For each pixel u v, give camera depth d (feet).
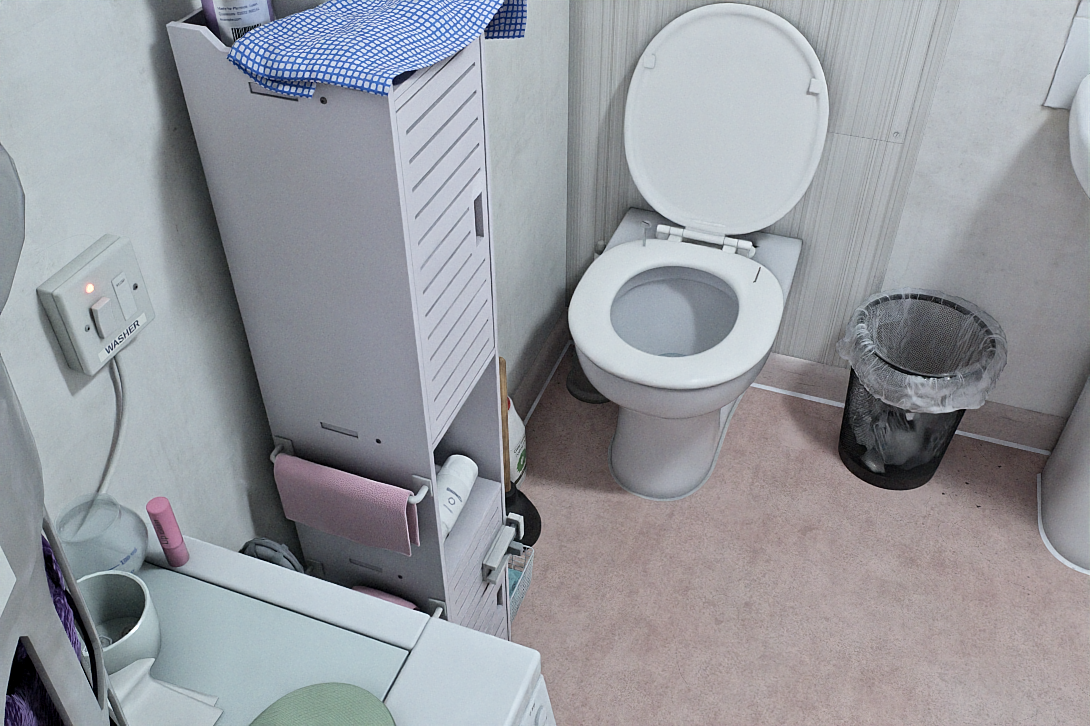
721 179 6.047
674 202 6.215
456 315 3.344
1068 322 6.075
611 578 5.916
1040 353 6.274
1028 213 5.742
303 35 2.647
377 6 2.846
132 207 2.787
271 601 2.481
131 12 2.615
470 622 4.353
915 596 5.799
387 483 3.586
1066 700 5.287
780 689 5.351
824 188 6.104
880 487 6.435
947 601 5.771
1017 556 6.013
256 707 2.260
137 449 3.051
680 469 6.275
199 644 2.387
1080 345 6.141
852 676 5.407
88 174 2.602
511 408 6.002
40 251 2.507
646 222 6.062
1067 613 5.701
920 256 6.155
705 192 6.117
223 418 3.460
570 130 6.494
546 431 6.864
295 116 2.680
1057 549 6.003
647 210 6.657
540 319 6.908
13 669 0.984
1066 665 5.446
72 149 2.530
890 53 5.466
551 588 5.865
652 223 6.528
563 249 7.056
